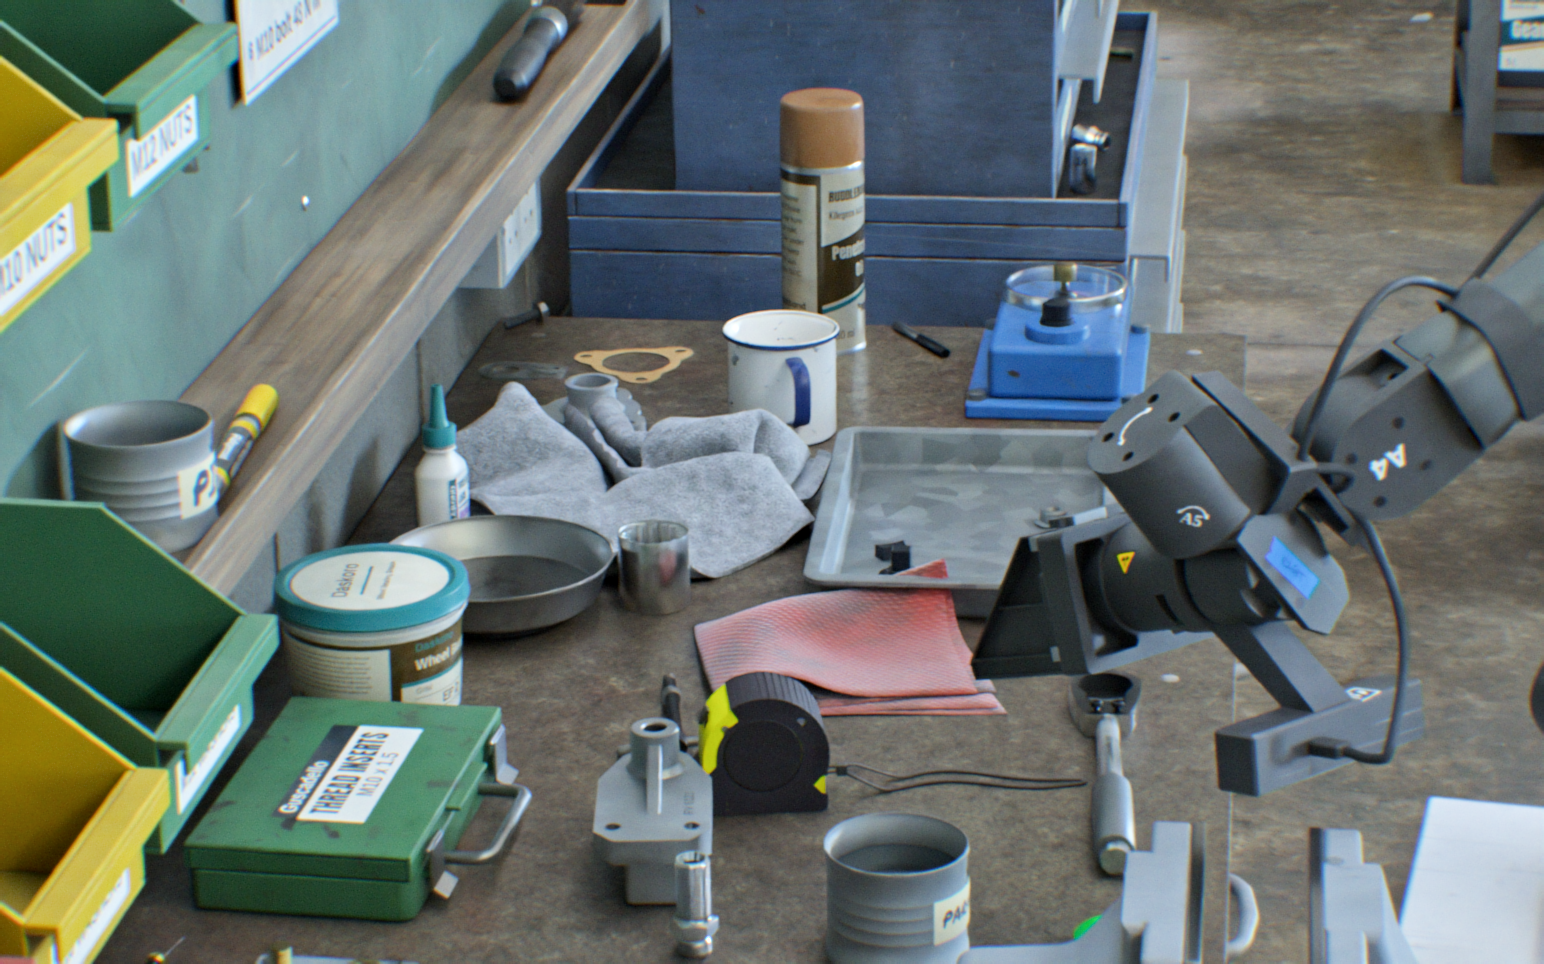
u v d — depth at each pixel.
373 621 2.101
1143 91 3.307
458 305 2.773
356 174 2.292
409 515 2.488
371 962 1.808
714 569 2.370
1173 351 2.804
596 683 2.205
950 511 2.468
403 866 1.891
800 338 2.652
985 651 1.855
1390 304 5.856
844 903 1.837
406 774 1.988
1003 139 2.979
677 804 1.936
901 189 3.006
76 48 1.357
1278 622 1.745
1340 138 6.860
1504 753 4.196
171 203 1.902
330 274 2.138
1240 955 2.159
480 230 2.228
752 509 2.414
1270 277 6.010
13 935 1.180
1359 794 4.097
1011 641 1.839
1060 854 1.970
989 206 2.970
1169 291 3.180
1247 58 7.489
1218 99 7.163
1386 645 4.508
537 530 2.360
